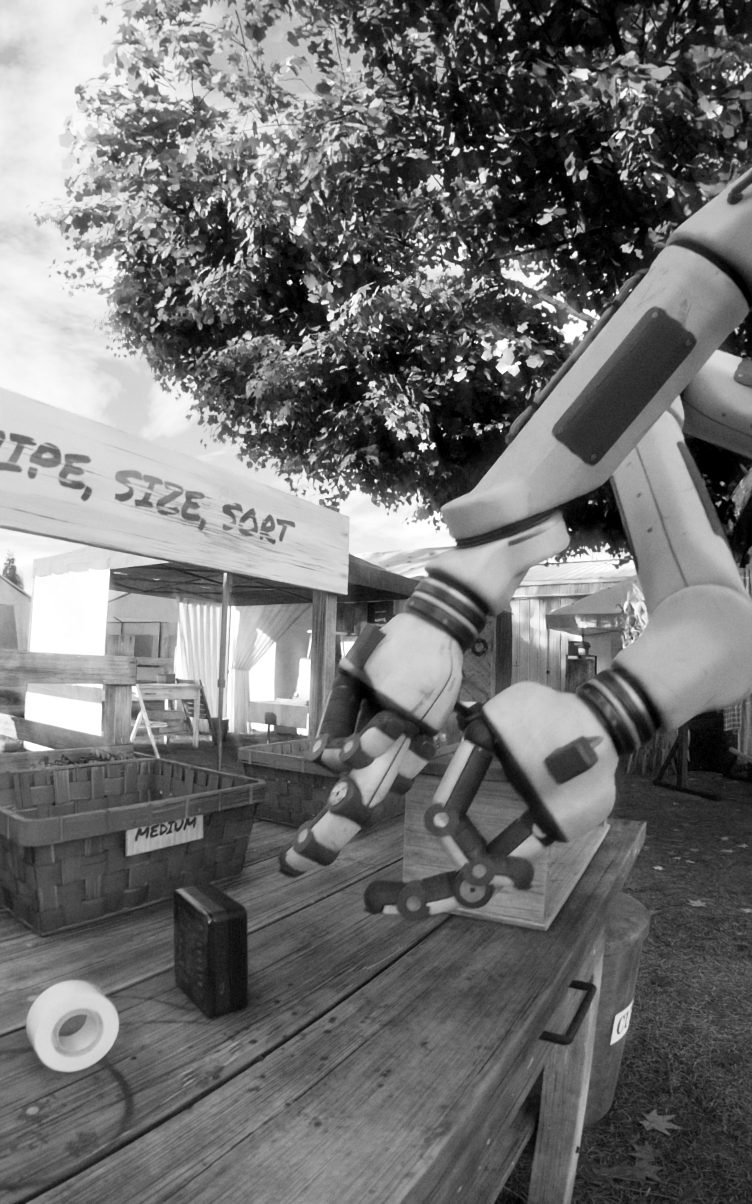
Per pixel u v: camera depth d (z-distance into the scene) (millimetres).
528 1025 384
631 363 371
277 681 8813
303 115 4723
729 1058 1269
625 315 376
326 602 1300
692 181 3714
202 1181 227
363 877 710
